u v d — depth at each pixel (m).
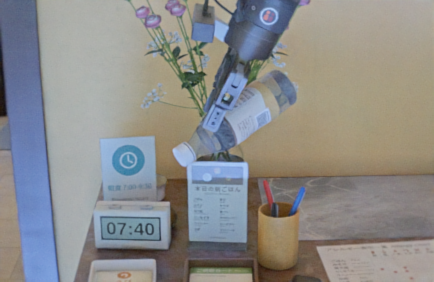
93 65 1.632
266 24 1.054
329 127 1.685
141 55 1.627
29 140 1.670
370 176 1.685
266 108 1.174
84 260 1.342
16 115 1.651
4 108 5.413
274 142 1.695
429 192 1.597
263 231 1.294
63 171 1.710
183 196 1.600
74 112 1.666
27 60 1.612
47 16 1.596
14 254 3.493
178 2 1.437
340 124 1.683
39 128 1.662
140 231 1.364
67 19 1.598
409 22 1.610
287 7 1.048
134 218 1.356
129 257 1.353
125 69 1.636
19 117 1.653
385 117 1.679
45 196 1.714
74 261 1.785
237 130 1.155
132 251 1.374
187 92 1.655
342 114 1.676
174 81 1.646
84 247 1.388
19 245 3.578
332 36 1.619
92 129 1.679
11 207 3.982
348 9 1.600
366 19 1.607
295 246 1.305
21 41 1.598
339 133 1.690
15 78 1.624
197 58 1.631
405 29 1.615
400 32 1.617
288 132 1.688
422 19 1.608
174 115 1.671
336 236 1.416
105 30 1.608
